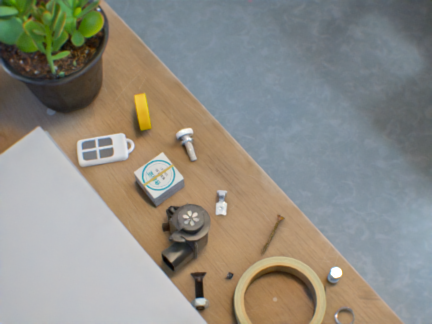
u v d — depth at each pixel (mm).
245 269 782
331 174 1650
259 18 1803
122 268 700
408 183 1642
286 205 809
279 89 1729
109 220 717
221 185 817
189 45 1774
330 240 1593
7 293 690
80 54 766
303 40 1780
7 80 867
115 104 854
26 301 687
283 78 1740
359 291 773
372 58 1762
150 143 836
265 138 1682
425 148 1674
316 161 1661
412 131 1690
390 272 1567
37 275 697
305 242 793
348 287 775
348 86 1733
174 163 827
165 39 1780
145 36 1784
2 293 690
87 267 700
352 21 1801
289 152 1669
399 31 1791
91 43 769
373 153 1669
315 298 757
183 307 686
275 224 795
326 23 1798
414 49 1772
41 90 784
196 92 1726
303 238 795
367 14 1809
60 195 727
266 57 1761
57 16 664
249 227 799
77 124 845
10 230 713
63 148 834
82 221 717
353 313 758
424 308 1538
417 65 1756
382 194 1632
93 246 708
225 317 763
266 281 777
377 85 1734
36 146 746
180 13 1809
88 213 720
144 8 1814
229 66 1752
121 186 817
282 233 797
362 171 1653
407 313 1534
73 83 772
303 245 792
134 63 875
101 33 771
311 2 1822
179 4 1819
